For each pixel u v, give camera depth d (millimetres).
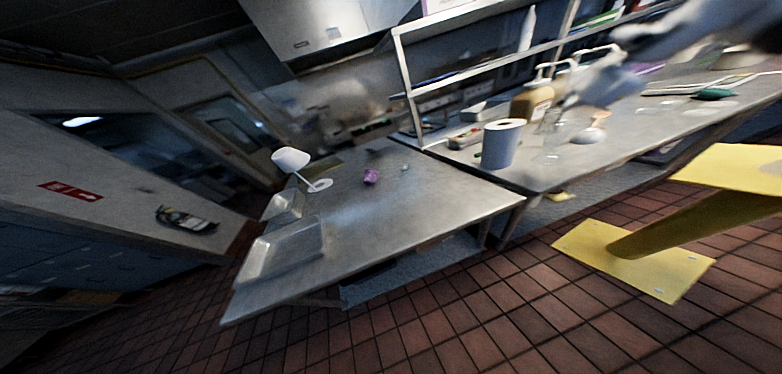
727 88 656
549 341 731
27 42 1345
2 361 1364
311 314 1128
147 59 1873
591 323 739
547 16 3102
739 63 779
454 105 2920
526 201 625
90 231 1171
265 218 750
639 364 623
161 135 4291
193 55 2109
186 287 1734
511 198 524
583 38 3373
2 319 1430
